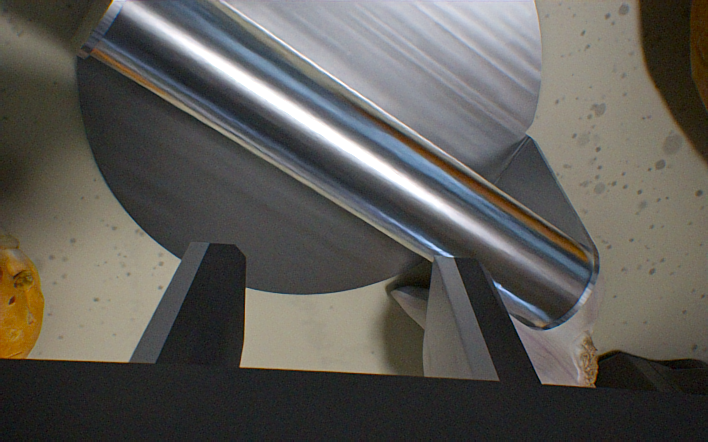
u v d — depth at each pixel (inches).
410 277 11.80
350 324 11.91
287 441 2.77
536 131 11.28
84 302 10.99
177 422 2.83
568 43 10.88
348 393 3.03
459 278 5.24
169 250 10.85
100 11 7.47
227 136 7.68
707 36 10.12
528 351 10.05
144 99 10.03
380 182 7.86
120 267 10.89
